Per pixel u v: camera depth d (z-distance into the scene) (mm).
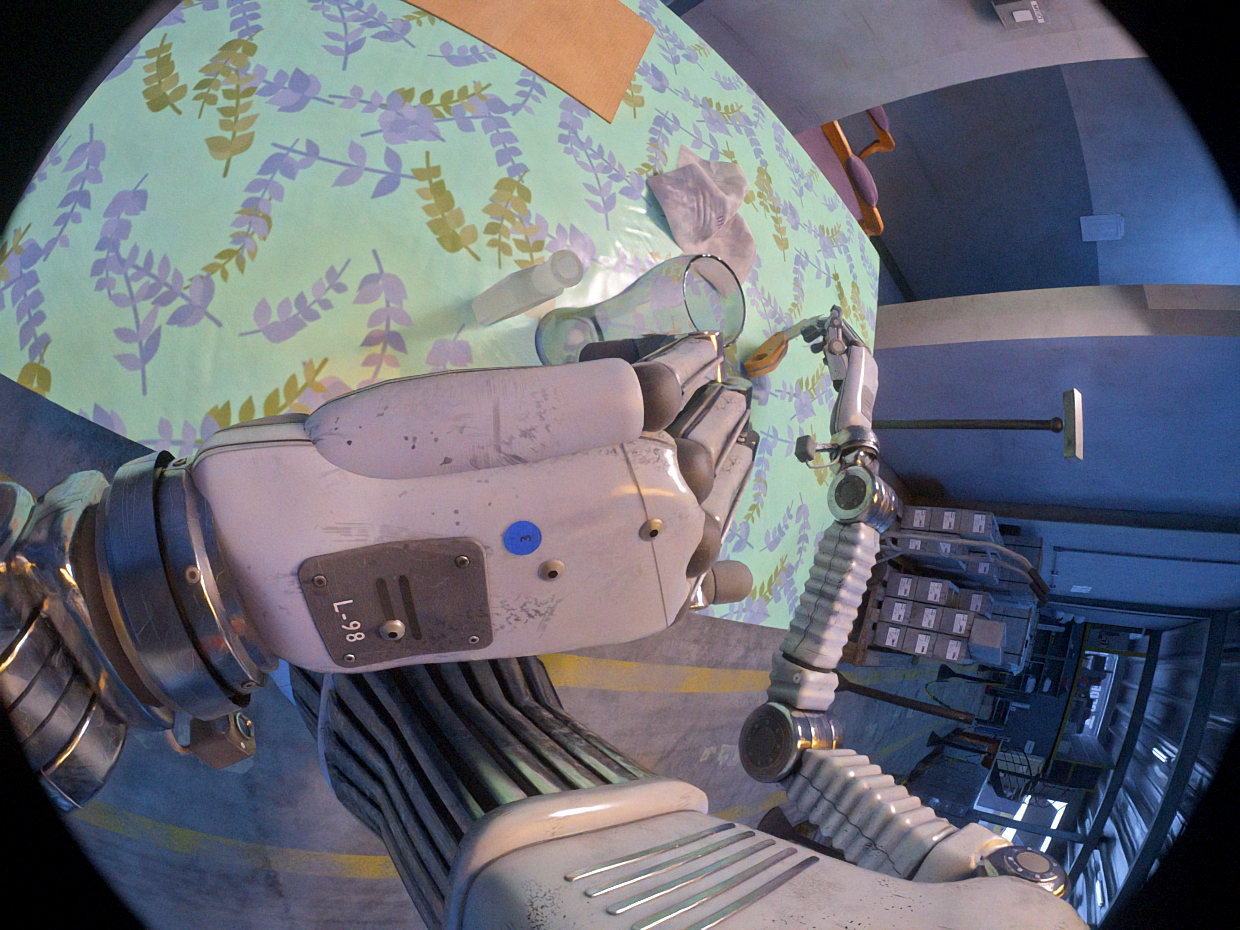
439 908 230
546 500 100
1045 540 3081
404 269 378
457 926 195
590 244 501
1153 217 1227
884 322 1652
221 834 677
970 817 3315
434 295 399
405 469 92
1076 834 5317
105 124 162
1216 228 911
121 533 58
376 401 91
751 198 684
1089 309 1018
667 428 204
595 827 267
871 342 966
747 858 236
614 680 1461
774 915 171
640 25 525
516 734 376
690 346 136
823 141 1401
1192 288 690
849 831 327
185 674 62
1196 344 707
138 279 227
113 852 429
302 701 528
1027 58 435
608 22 490
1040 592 1624
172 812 600
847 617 493
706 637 1731
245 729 128
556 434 99
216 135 245
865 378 561
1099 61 766
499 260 436
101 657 55
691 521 116
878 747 3284
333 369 347
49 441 491
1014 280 2333
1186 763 2421
